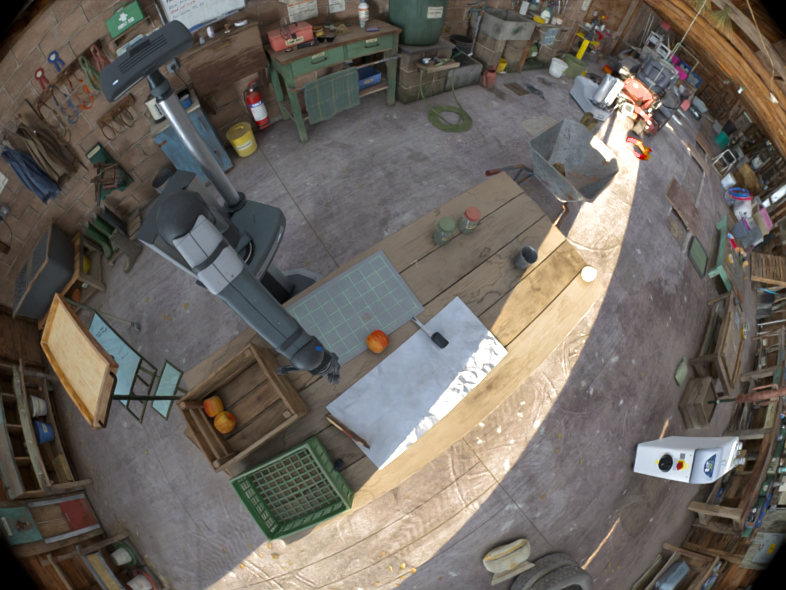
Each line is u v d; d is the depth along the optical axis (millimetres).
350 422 884
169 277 1810
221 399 865
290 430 862
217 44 1195
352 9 1693
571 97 2974
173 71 1240
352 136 2331
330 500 786
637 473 1436
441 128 2406
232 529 1245
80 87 703
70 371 754
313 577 1172
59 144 833
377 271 1065
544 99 2834
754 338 1796
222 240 381
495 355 982
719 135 3923
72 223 1384
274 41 1419
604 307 1909
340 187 2126
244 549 1196
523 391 1681
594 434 1575
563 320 1041
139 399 981
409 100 2510
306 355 515
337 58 1696
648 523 1230
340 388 922
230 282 390
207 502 1293
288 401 749
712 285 2109
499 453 1542
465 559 1270
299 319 990
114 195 1638
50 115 607
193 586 949
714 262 2245
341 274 1054
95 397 745
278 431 740
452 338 997
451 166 2259
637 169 2582
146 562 923
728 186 2973
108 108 1045
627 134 2858
